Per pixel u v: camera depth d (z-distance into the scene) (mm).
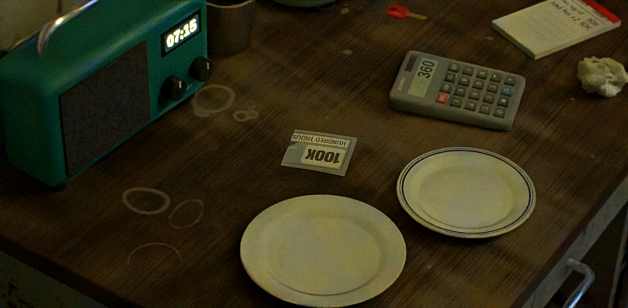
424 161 1692
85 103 1603
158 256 1584
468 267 1584
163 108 1728
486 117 1758
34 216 1627
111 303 1553
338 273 1563
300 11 1939
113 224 1620
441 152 1703
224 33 1836
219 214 1637
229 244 1601
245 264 1553
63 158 1616
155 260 1580
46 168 1619
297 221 1620
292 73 1837
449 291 1556
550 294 1746
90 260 1577
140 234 1610
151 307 1527
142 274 1563
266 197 1661
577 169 1711
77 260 1576
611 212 1845
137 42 1639
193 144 1728
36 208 1637
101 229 1614
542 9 1943
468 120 1763
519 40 1888
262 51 1870
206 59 1737
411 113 1782
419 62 1828
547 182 1692
